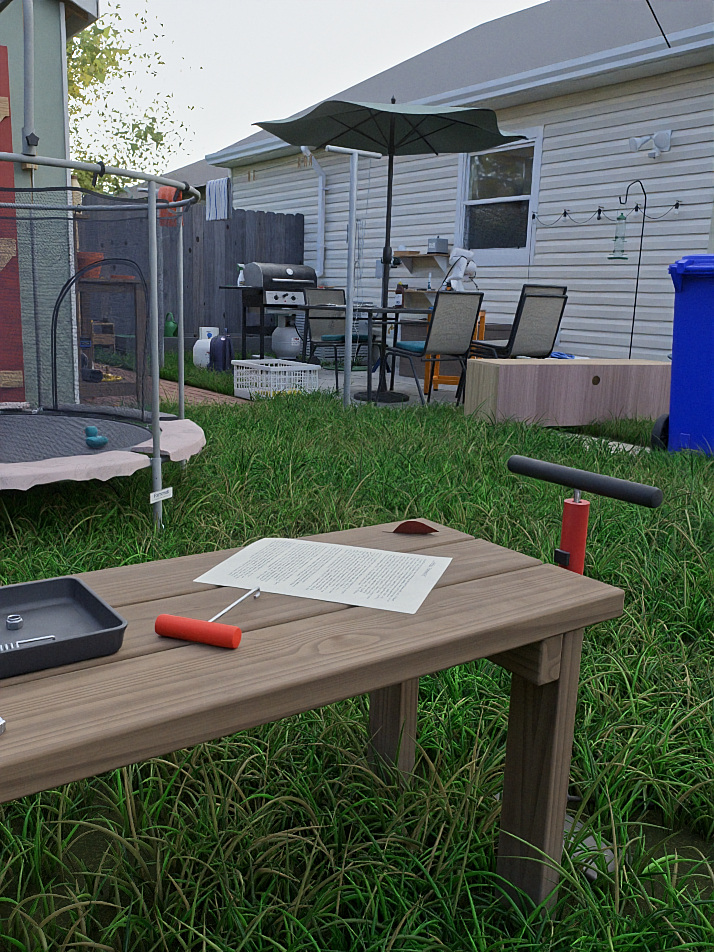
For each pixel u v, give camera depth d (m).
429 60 12.247
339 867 1.126
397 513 2.968
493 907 0.986
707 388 4.224
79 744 0.656
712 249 6.468
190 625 0.838
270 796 1.254
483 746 1.439
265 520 2.820
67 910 1.058
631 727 1.442
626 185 7.048
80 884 1.161
